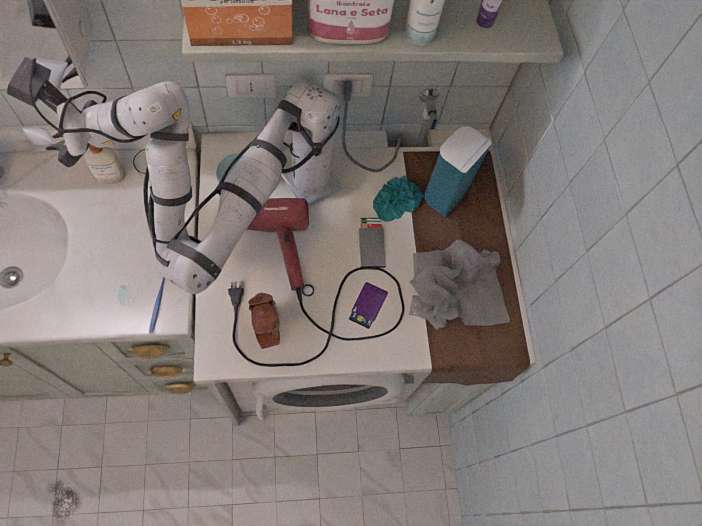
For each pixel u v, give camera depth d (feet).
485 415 5.838
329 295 4.641
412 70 4.624
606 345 3.537
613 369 3.466
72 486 6.609
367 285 4.695
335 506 6.759
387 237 4.883
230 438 6.963
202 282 3.733
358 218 4.931
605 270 3.521
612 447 3.496
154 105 3.128
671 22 2.817
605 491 3.587
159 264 3.779
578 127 3.784
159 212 3.581
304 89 3.996
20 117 4.772
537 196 4.453
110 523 6.493
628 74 3.201
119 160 5.136
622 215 3.320
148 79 4.494
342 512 6.740
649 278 3.085
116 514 6.534
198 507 6.636
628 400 3.315
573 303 3.940
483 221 5.014
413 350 4.519
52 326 4.512
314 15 3.321
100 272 4.717
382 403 7.195
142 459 6.788
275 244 4.776
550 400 4.340
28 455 6.697
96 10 3.857
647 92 3.037
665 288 2.963
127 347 5.098
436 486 6.934
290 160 5.102
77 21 3.652
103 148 4.733
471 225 4.989
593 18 3.537
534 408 4.636
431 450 7.095
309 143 4.238
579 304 3.857
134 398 7.052
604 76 3.446
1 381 5.875
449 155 4.325
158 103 3.147
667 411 2.962
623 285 3.333
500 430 5.422
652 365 3.081
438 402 6.318
